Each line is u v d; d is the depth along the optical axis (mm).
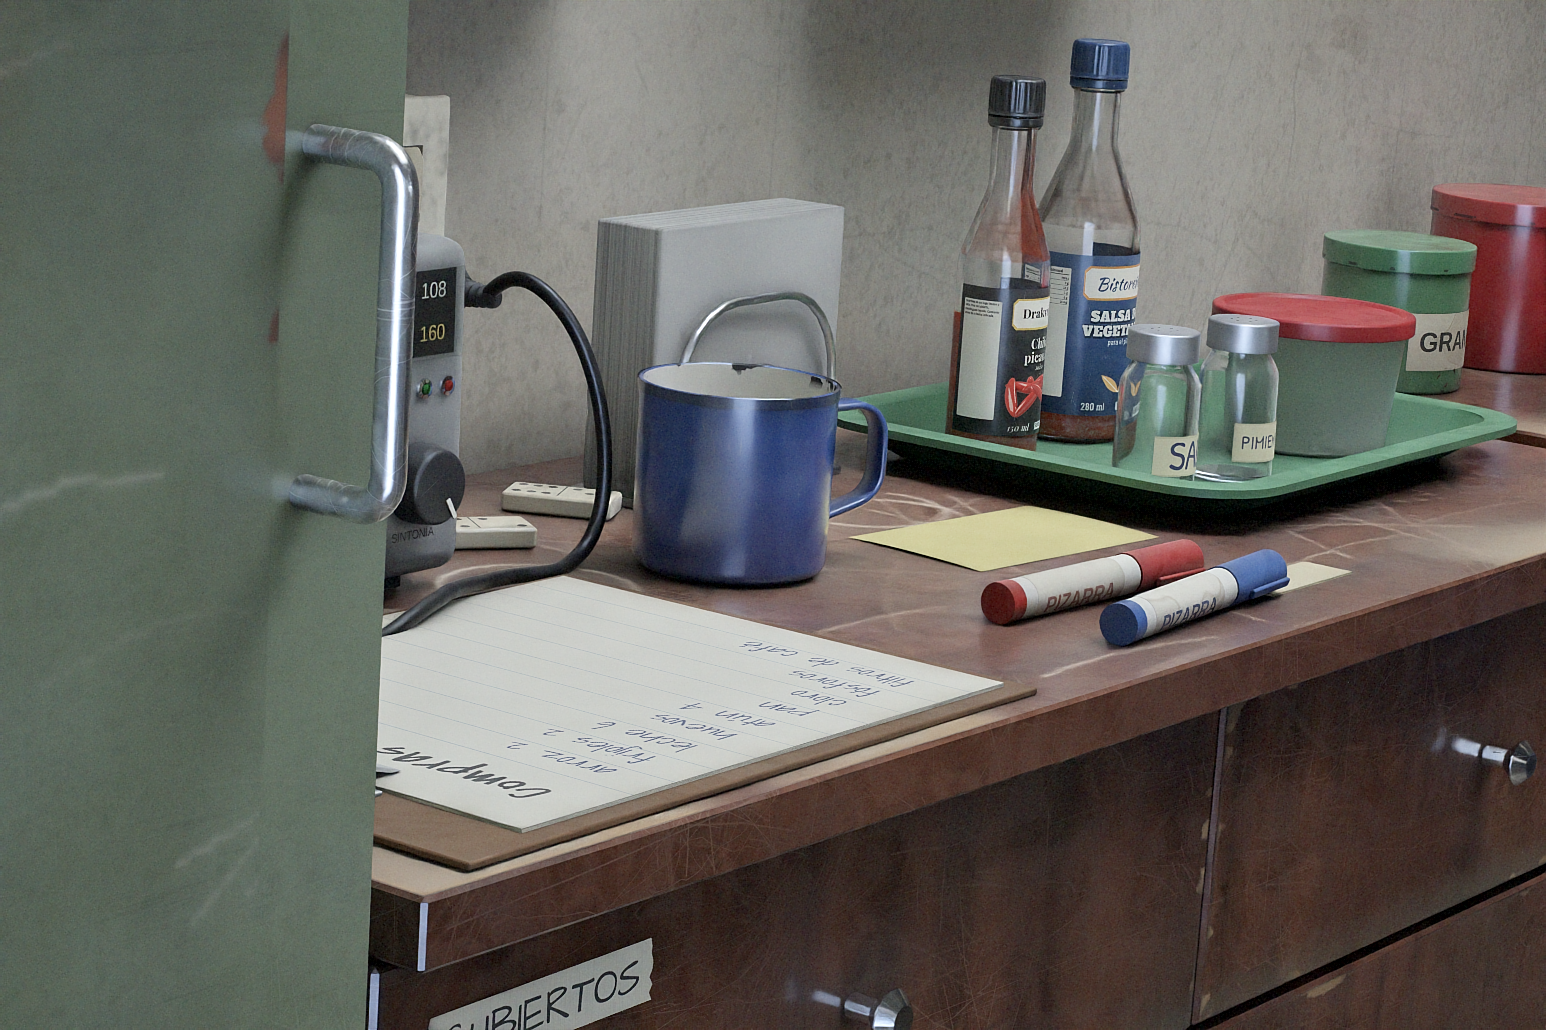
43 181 891
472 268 1656
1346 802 1576
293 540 984
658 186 1753
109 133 905
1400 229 2377
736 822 1180
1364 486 1778
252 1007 1005
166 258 928
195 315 940
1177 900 1469
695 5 1751
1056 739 1332
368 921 1037
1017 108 1727
